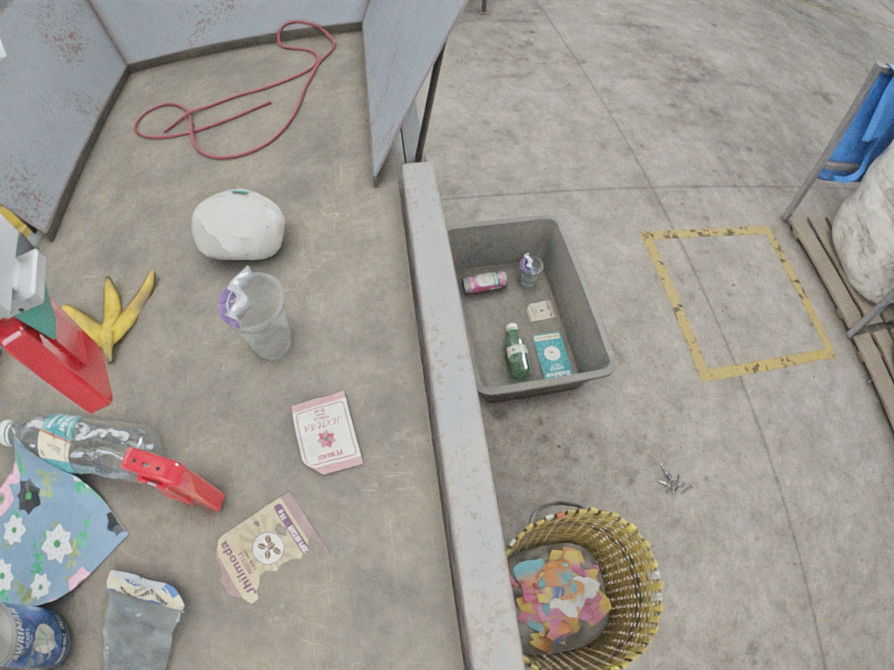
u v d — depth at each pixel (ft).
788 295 5.283
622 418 4.569
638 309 5.178
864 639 3.310
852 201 5.007
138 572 1.495
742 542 3.921
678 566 3.859
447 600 1.483
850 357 4.847
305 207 2.321
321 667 1.370
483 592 1.374
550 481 4.287
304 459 1.711
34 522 1.551
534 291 5.277
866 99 4.182
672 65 7.823
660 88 7.383
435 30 1.853
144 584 1.421
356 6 3.113
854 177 4.945
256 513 1.614
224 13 3.009
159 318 2.018
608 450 4.416
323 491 1.663
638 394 4.688
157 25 2.966
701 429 4.488
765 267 5.491
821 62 8.584
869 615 3.420
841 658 3.258
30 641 1.139
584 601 3.308
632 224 5.790
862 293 5.078
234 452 1.728
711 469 4.285
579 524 3.307
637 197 6.028
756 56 8.335
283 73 2.956
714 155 6.532
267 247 2.045
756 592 3.680
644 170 6.296
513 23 8.406
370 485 1.675
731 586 3.731
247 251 2.021
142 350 1.940
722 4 9.681
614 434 4.492
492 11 8.674
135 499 1.627
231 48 3.165
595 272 5.421
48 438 1.530
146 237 2.258
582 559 3.559
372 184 2.391
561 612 3.267
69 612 1.398
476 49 7.848
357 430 1.774
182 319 2.014
